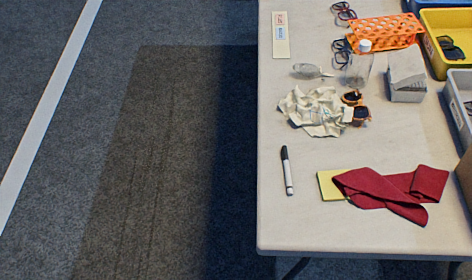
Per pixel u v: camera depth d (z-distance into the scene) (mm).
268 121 1071
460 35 1260
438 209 892
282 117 1078
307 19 1345
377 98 1109
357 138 1024
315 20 1340
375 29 1209
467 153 896
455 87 1025
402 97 1085
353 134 1033
